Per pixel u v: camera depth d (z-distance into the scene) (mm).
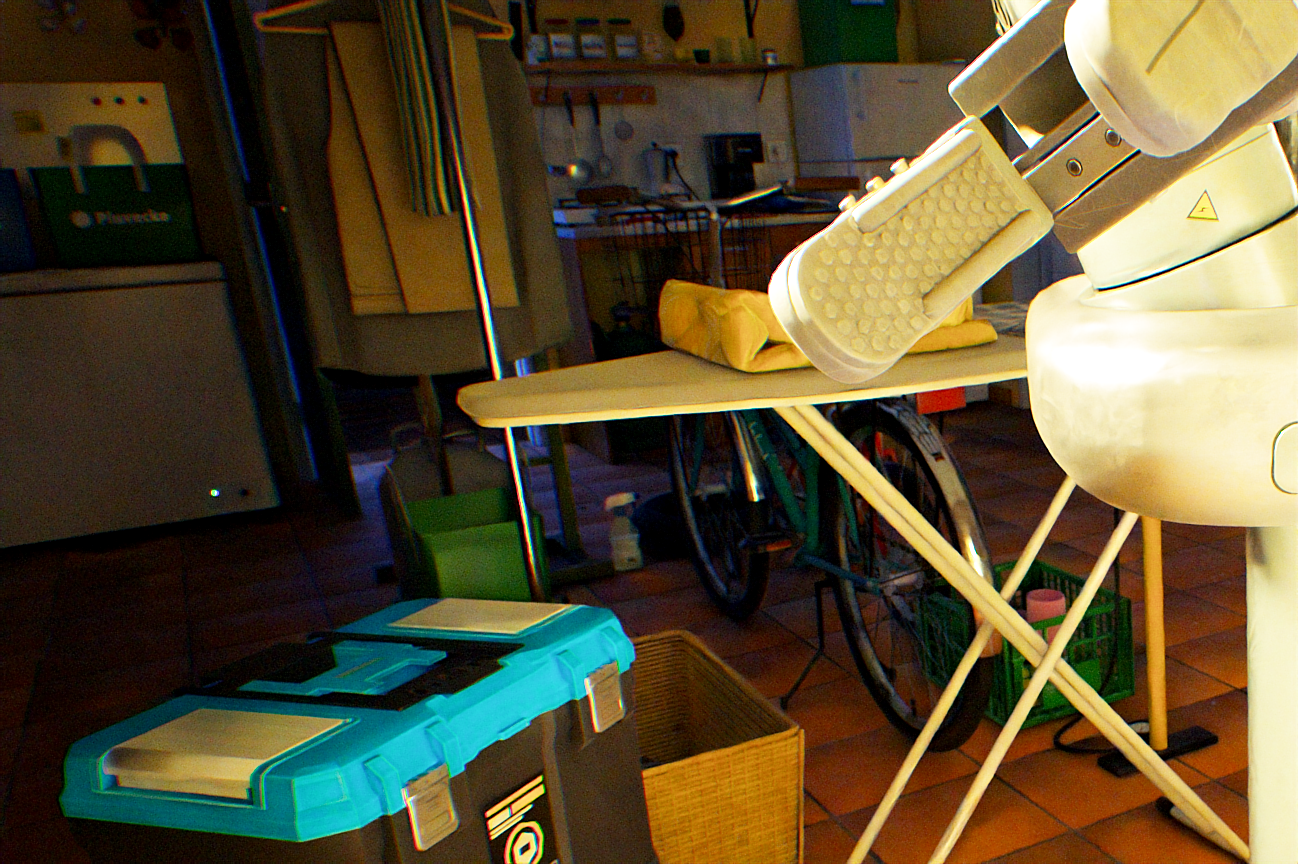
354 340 2561
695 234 5199
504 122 2606
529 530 2362
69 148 4528
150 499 4364
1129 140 211
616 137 5492
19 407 4120
